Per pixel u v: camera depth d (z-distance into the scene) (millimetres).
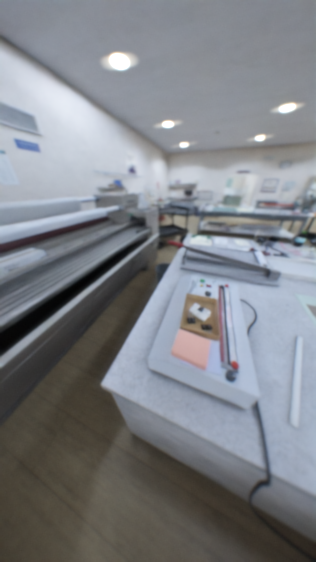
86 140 2324
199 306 526
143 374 434
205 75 1801
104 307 1215
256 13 1155
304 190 7381
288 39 1359
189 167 5963
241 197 8118
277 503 433
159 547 518
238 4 1098
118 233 1508
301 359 466
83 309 805
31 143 1664
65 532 541
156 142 4557
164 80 1887
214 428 337
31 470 659
